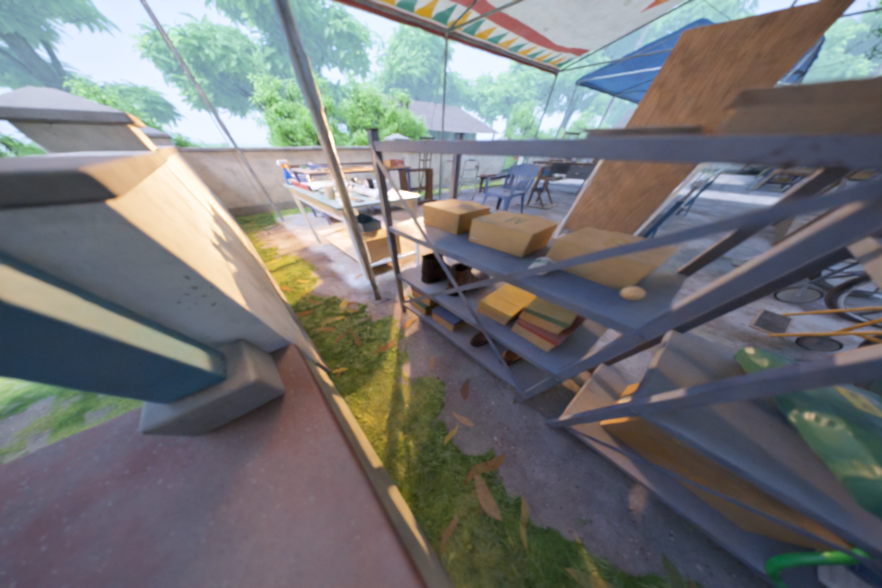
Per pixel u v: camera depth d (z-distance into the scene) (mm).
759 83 1059
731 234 451
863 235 188
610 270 470
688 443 433
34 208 285
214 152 2669
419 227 684
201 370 421
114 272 367
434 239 735
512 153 361
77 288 305
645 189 1556
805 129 208
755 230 426
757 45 1013
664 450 591
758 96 216
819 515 338
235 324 567
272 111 4398
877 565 314
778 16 948
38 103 725
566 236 534
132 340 325
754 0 11555
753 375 309
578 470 721
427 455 755
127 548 360
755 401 487
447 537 595
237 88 10114
